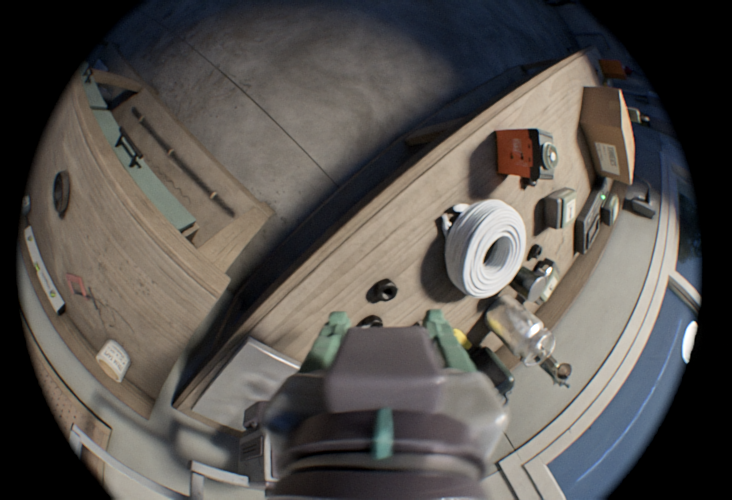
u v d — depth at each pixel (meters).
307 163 1.000
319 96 0.854
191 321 0.291
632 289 0.247
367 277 0.324
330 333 0.155
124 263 0.214
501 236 0.292
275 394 0.064
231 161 0.897
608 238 0.384
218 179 0.776
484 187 0.300
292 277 0.300
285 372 0.356
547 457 0.202
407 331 0.071
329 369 0.050
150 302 0.256
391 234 0.303
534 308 0.508
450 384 0.065
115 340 0.258
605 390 0.190
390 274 0.331
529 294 0.313
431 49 0.788
